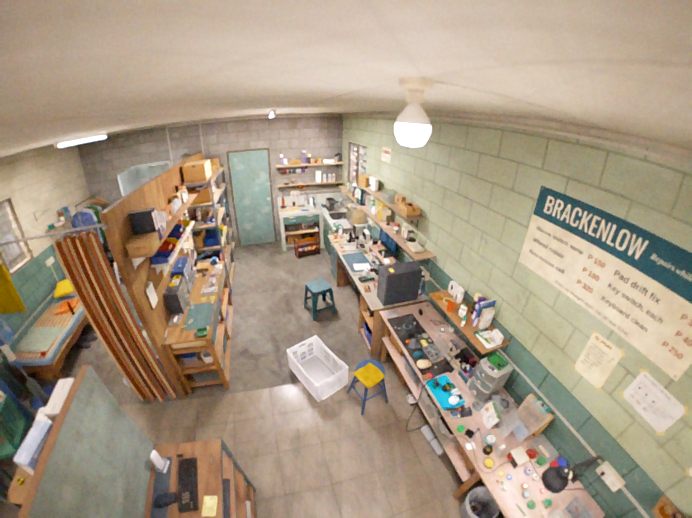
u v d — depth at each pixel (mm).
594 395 1217
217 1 186
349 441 2304
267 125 4884
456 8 202
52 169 3167
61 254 1475
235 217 5538
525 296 1743
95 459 774
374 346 3182
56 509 483
